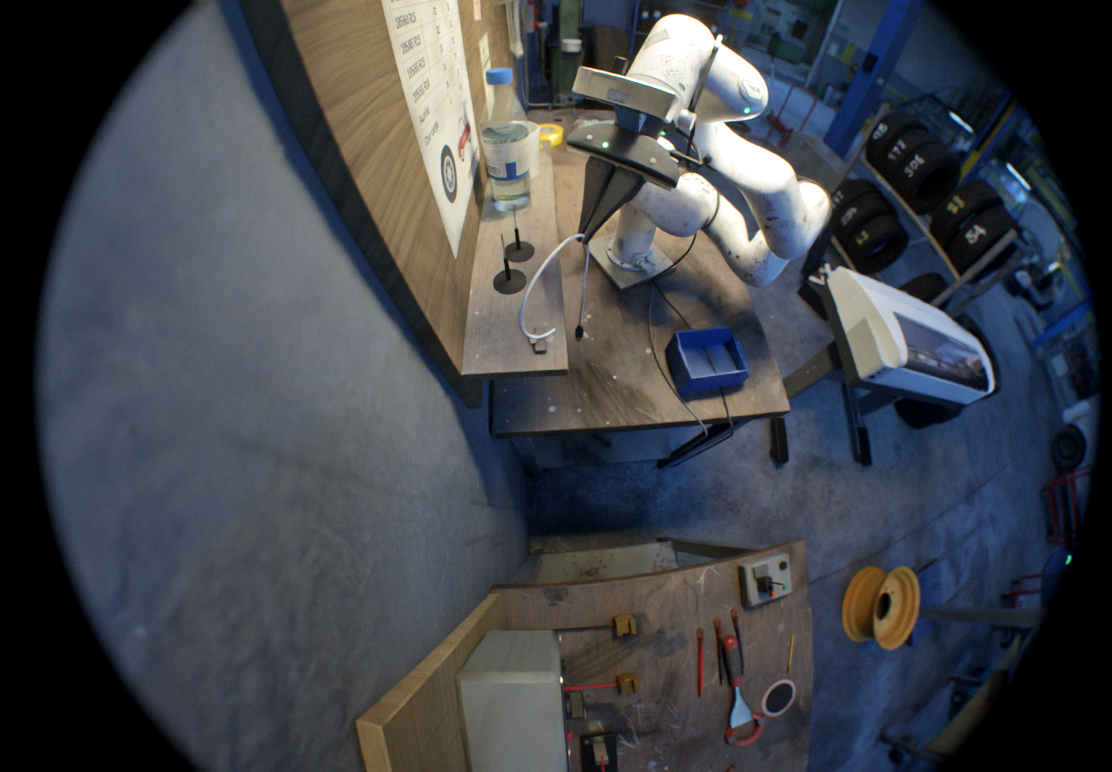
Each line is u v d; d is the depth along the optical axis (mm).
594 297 739
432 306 274
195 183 55
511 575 723
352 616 136
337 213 151
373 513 186
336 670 106
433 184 257
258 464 96
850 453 1445
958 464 1377
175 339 59
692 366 665
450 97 272
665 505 1352
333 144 112
